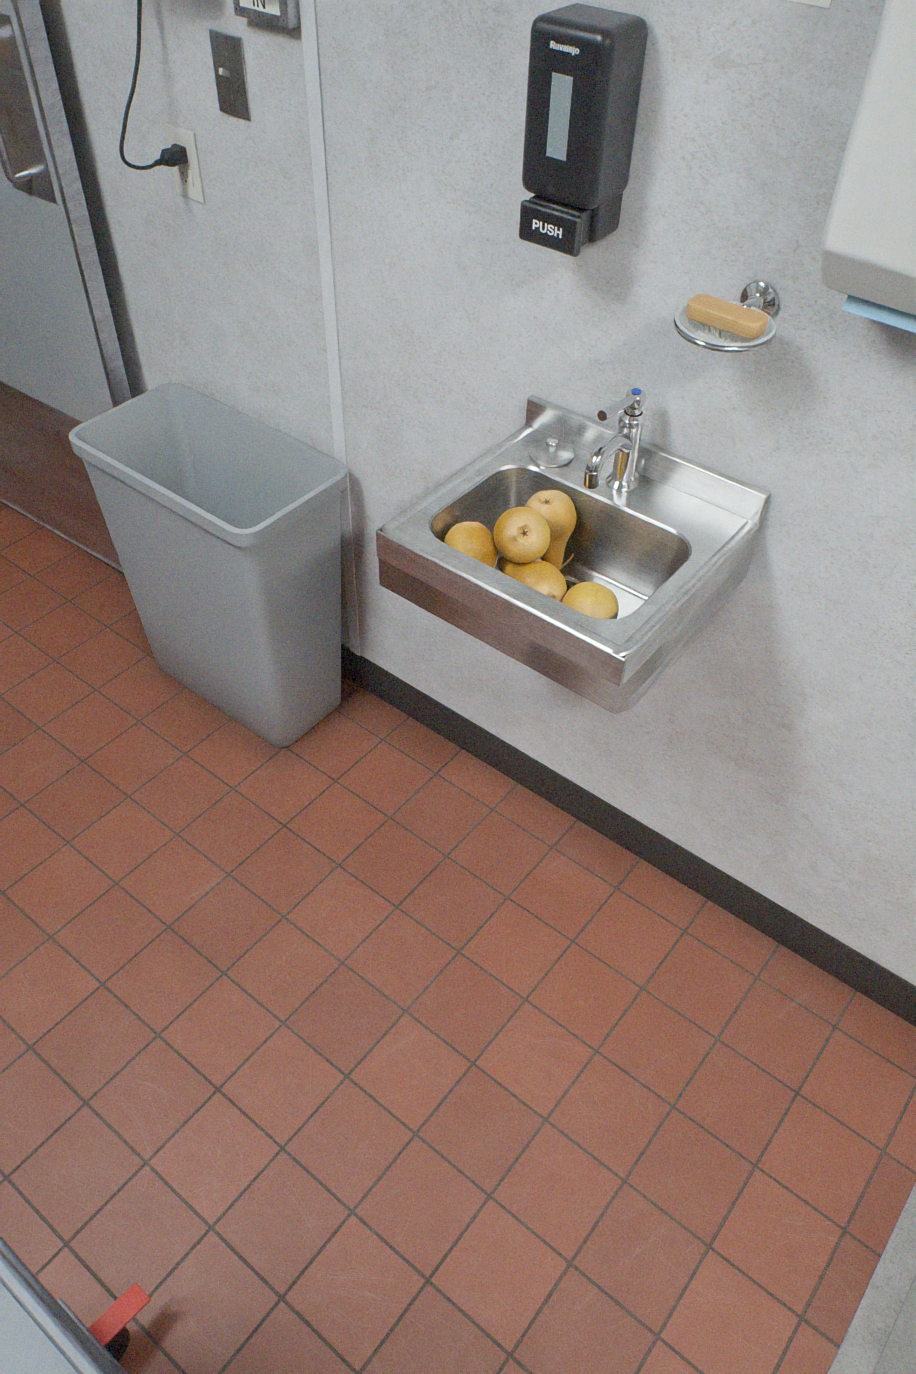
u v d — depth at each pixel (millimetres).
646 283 1333
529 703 2006
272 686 2082
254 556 1816
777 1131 1683
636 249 1315
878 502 1299
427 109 1394
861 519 1328
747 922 1952
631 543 1459
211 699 2308
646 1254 1551
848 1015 1828
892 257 1000
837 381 1244
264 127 1599
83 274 1978
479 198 1422
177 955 1886
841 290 1084
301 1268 1529
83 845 2052
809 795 1666
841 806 1635
